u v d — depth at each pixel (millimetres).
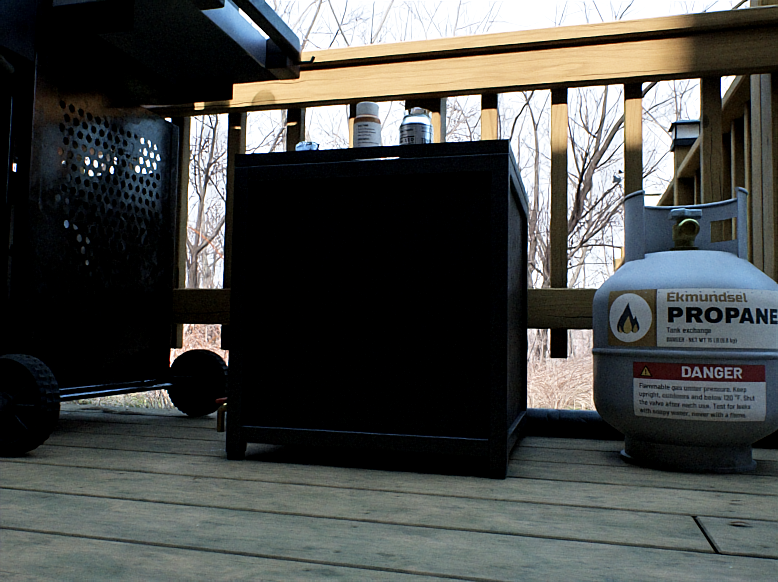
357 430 1052
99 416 1623
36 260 1243
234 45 1563
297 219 1101
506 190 1008
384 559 626
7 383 1114
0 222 1214
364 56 1627
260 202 1120
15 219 1228
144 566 594
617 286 1132
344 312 1070
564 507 830
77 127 1351
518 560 630
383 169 1059
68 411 1711
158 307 1614
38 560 605
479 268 1019
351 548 656
